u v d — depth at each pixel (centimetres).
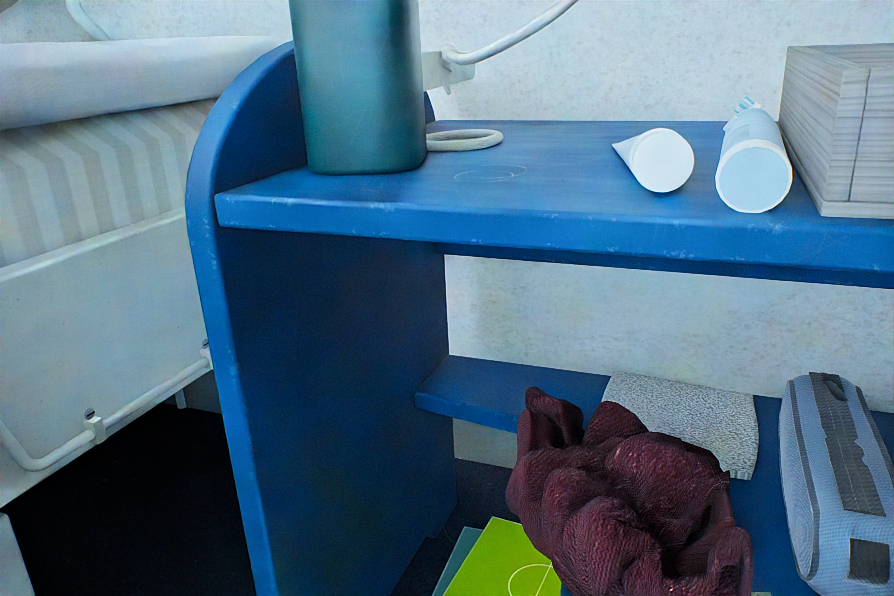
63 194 48.2
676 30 61.6
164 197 56.8
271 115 39.7
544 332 77.0
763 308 67.5
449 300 80.0
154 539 74.0
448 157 43.0
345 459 51.9
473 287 78.3
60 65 44.9
